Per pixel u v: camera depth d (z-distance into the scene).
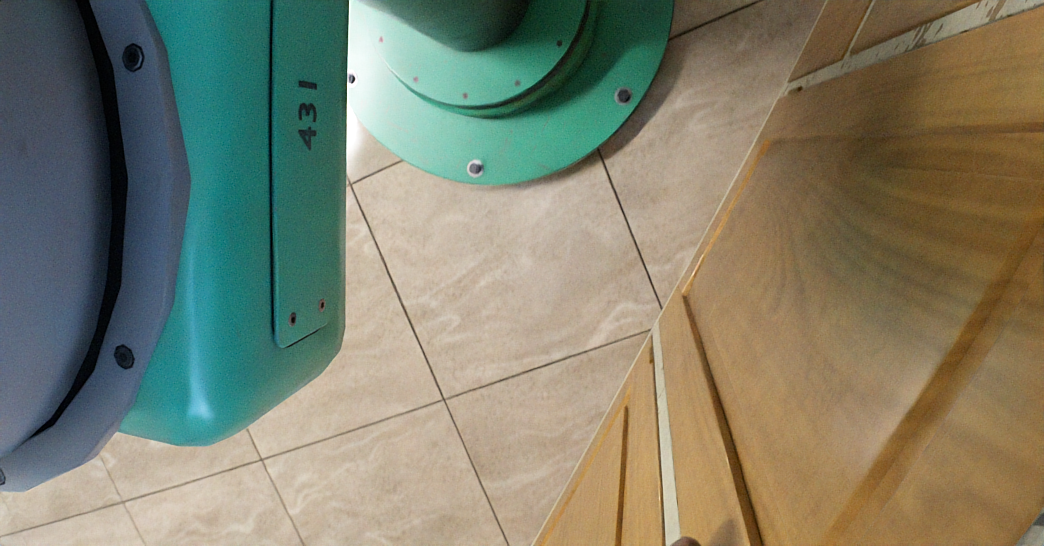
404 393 1.093
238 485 1.202
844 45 0.571
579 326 1.010
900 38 0.422
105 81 0.128
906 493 0.196
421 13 0.601
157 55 0.123
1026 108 0.226
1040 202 0.199
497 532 1.103
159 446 1.228
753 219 0.618
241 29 0.135
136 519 1.279
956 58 0.311
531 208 0.993
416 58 0.847
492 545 1.109
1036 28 0.240
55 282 0.115
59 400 0.137
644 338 0.992
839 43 0.595
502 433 1.068
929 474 0.189
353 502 1.153
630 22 0.873
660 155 0.940
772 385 0.364
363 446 1.128
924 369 0.223
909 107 0.349
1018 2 0.268
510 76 0.826
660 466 0.511
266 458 1.178
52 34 0.111
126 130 0.127
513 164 0.939
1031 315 0.176
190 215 0.134
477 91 0.838
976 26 0.306
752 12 0.881
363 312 1.083
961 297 0.221
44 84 0.108
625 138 0.946
